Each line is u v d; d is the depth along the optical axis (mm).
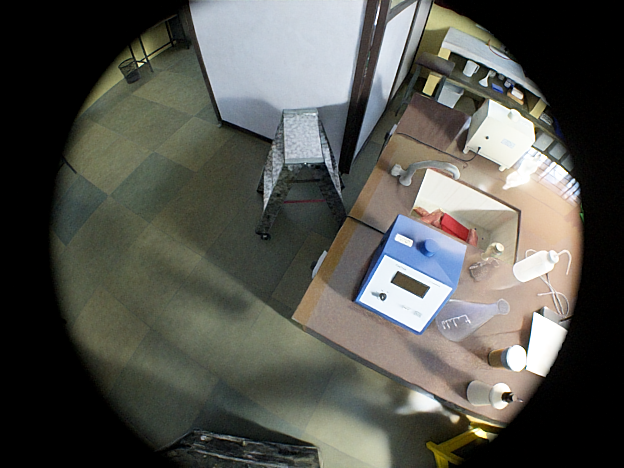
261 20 1283
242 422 1272
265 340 1487
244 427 1260
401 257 600
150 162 2097
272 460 1002
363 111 1542
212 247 1751
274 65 1525
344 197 2006
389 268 612
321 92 1542
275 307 1582
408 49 2109
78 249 1679
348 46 1210
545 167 1069
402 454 1219
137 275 1623
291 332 1517
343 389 1381
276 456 1034
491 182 986
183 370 1376
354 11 1040
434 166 817
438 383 635
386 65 1584
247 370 1403
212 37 1526
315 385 1385
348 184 2069
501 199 947
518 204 941
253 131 2224
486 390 555
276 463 963
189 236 1781
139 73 2839
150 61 2990
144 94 2592
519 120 869
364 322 707
